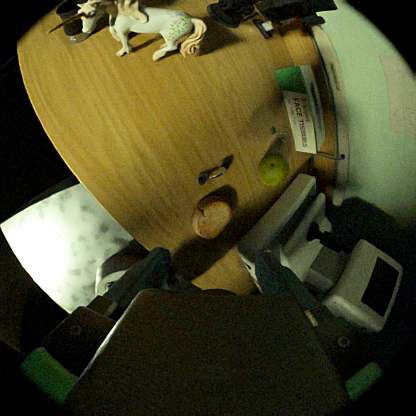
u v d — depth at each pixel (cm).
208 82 16.2
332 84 19.2
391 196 20.6
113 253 23.9
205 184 21.8
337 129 27.1
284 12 5.4
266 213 30.2
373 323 9.0
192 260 25.7
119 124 13.2
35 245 14.4
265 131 24.7
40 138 42.7
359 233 39.7
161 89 13.9
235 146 22.3
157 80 13.1
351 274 19.9
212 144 20.1
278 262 7.3
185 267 25.4
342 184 36.0
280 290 5.1
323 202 30.1
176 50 12.2
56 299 18.0
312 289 41.5
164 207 19.6
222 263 30.9
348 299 16.9
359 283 17.4
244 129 22.1
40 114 7.1
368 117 17.4
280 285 5.3
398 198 17.9
